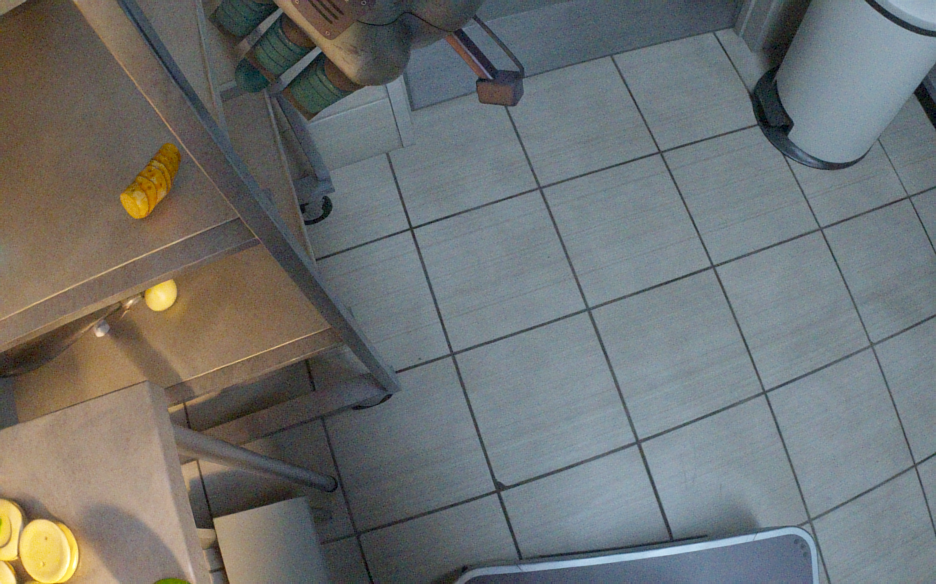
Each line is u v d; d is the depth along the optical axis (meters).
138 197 0.642
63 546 0.601
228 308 1.048
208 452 0.834
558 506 1.433
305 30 0.375
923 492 1.370
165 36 0.747
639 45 1.725
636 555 1.130
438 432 1.496
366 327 1.574
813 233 1.573
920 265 1.530
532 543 1.414
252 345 1.028
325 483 1.382
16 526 0.610
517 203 1.639
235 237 0.665
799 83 1.476
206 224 0.668
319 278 0.811
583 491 1.439
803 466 1.417
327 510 1.438
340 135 1.568
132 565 0.614
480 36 1.523
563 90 1.724
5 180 0.708
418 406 1.515
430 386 1.526
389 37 0.379
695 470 1.434
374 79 0.396
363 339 1.047
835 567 1.341
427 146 1.699
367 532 1.442
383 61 0.384
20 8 0.800
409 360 1.546
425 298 1.585
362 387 1.385
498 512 1.438
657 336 1.526
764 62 1.723
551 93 1.723
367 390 1.383
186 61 0.732
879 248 1.551
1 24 0.795
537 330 1.548
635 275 1.570
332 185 1.523
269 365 1.020
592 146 1.672
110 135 0.711
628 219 1.611
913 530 1.345
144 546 0.620
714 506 1.408
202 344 1.033
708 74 1.718
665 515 1.412
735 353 1.503
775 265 1.556
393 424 1.506
